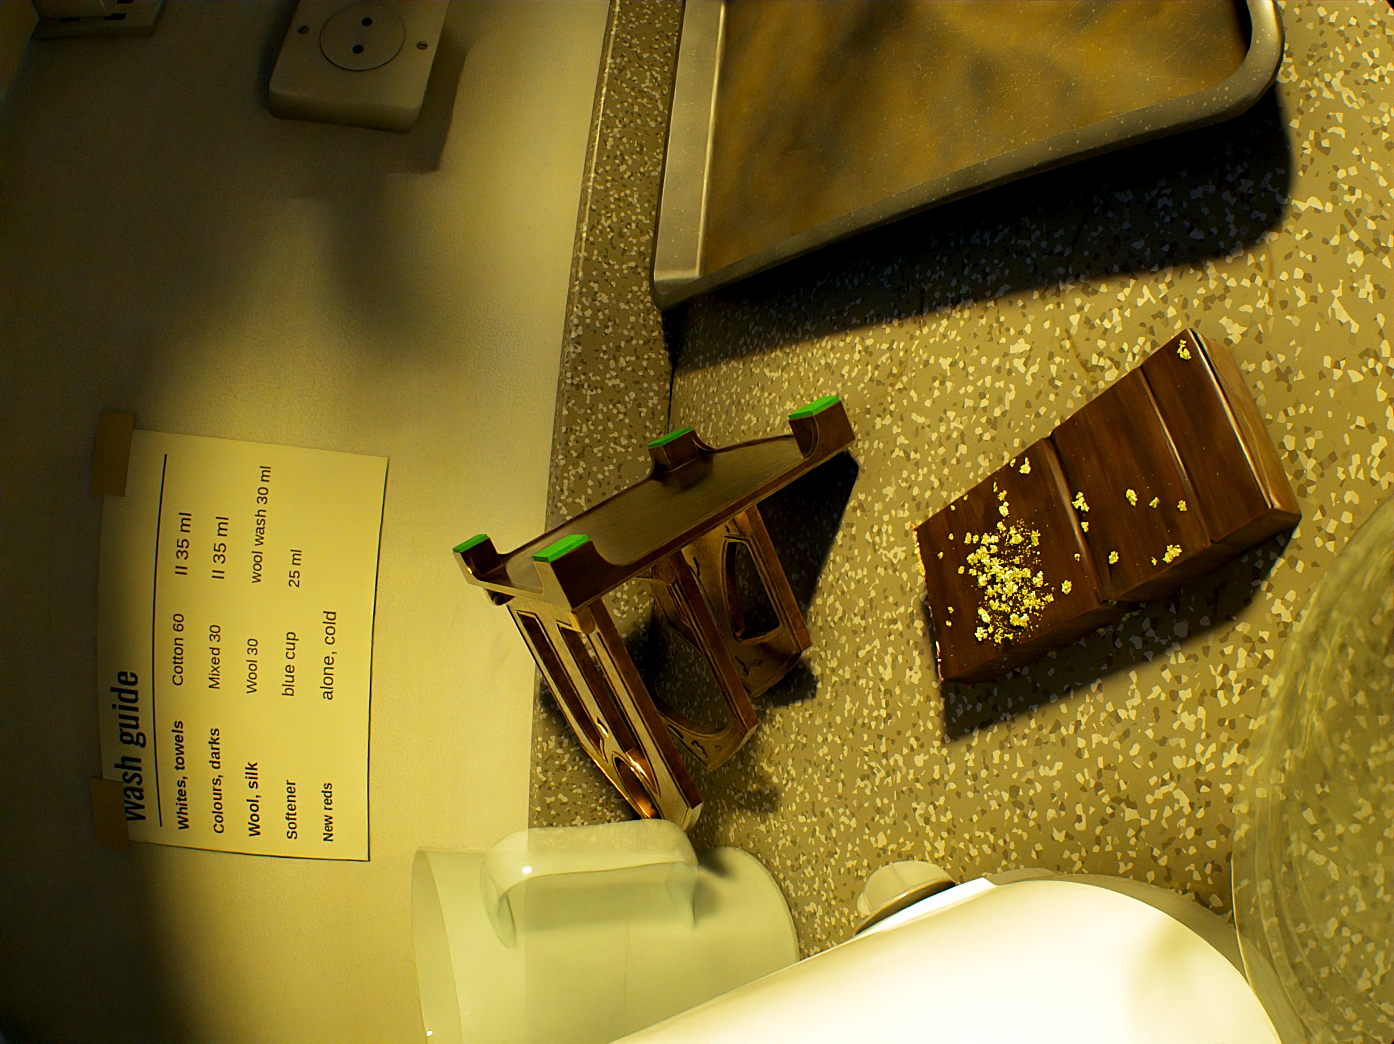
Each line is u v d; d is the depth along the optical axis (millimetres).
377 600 369
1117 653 170
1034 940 110
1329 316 118
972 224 224
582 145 408
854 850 253
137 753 309
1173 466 140
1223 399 129
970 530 195
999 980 100
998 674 202
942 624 202
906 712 239
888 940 126
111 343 302
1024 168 173
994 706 206
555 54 398
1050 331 196
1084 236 184
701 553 291
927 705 231
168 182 308
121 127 291
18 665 280
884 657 252
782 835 293
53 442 289
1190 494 136
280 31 325
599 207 395
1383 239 102
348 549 360
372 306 363
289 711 347
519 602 293
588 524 314
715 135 388
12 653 278
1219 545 133
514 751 401
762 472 266
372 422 365
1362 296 109
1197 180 148
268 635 342
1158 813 151
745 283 354
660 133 409
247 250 331
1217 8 129
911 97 247
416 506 377
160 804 313
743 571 338
